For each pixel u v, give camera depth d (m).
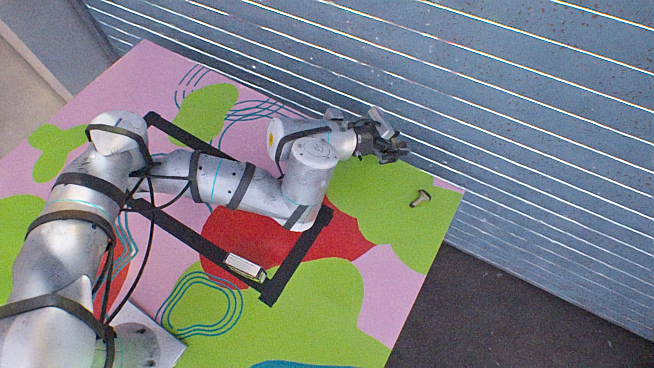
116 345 0.618
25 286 0.421
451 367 1.343
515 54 0.716
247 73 1.287
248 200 0.735
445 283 1.498
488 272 1.515
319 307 0.788
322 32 0.939
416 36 0.803
